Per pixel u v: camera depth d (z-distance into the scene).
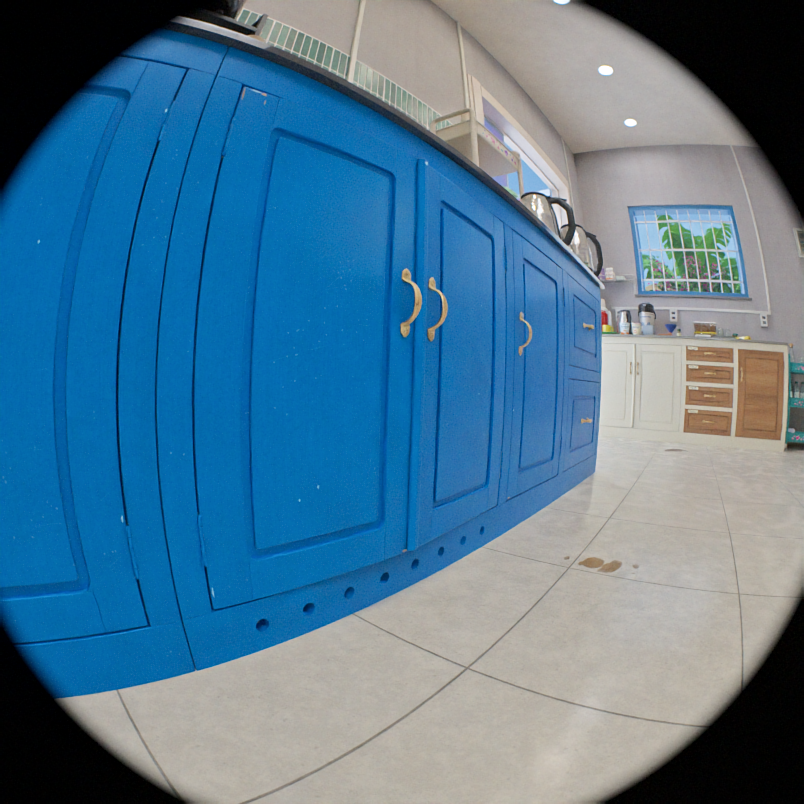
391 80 1.372
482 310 0.813
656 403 2.729
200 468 0.408
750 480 1.292
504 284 0.896
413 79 1.480
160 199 0.337
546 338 1.111
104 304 0.312
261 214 0.440
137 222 0.323
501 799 0.214
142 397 0.354
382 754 0.291
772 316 2.267
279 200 0.448
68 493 0.296
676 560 0.699
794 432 2.050
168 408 0.377
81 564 0.300
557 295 1.180
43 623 0.244
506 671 0.435
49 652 0.240
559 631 0.519
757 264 2.304
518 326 0.959
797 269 1.977
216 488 0.423
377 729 0.332
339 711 0.359
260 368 0.457
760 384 2.085
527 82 2.399
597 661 0.423
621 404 2.936
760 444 2.087
